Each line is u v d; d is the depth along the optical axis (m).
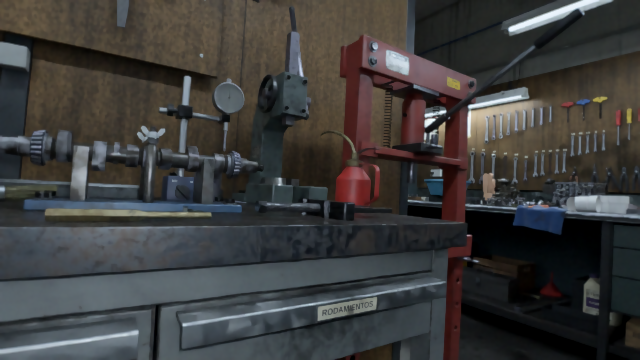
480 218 3.341
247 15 1.024
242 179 1.015
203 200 0.484
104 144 0.433
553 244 2.769
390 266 0.485
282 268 0.389
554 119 2.794
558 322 1.992
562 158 2.726
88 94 0.801
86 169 0.407
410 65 0.958
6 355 0.230
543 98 2.878
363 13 1.281
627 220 1.610
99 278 0.290
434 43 3.970
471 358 1.912
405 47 1.408
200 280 0.338
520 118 3.036
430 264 0.534
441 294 0.496
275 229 0.360
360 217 0.547
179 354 0.327
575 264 2.624
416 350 0.550
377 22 1.321
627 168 2.361
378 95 1.322
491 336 2.237
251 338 0.368
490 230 3.244
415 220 0.544
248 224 0.354
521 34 3.103
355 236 0.421
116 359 0.268
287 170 1.099
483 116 3.348
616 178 2.413
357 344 0.451
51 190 0.438
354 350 0.448
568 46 2.749
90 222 0.296
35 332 0.260
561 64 2.801
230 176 0.531
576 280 2.312
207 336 0.308
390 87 1.026
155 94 0.883
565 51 2.779
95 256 0.271
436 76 1.022
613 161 2.434
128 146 0.449
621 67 2.423
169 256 0.302
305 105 0.844
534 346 2.102
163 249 0.299
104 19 0.787
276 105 0.840
